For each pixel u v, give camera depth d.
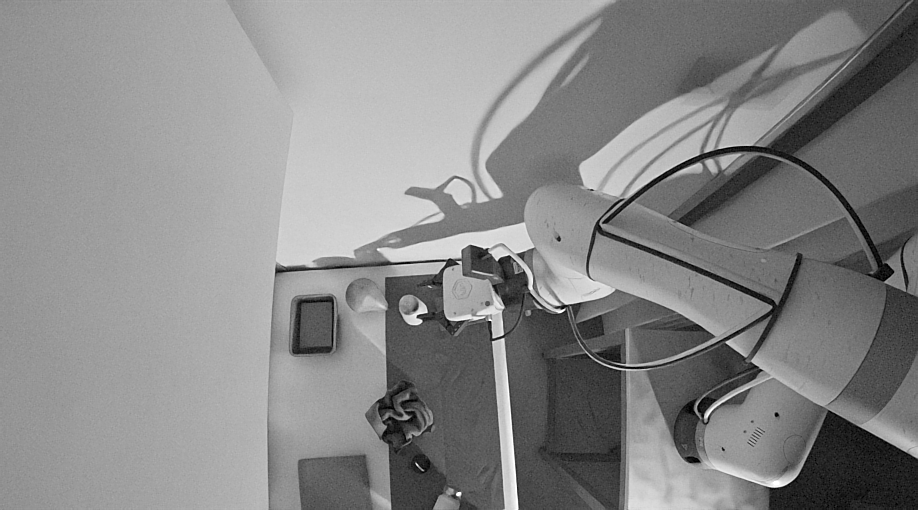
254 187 0.241
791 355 0.252
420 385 0.759
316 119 0.359
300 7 0.236
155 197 0.148
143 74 0.136
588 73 0.321
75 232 0.105
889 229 0.357
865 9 0.215
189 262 0.172
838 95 0.387
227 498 0.177
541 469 1.481
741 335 0.289
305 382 0.761
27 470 0.075
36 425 0.082
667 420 0.708
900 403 0.187
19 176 0.082
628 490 0.669
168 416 0.145
